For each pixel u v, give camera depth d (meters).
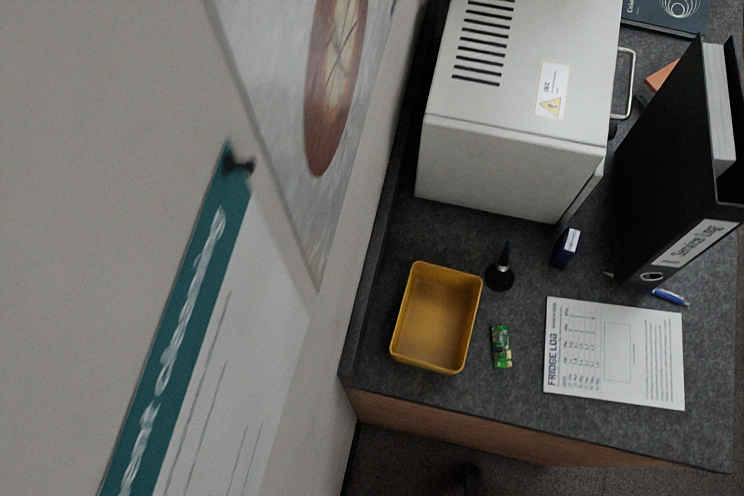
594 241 0.998
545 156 0.803
